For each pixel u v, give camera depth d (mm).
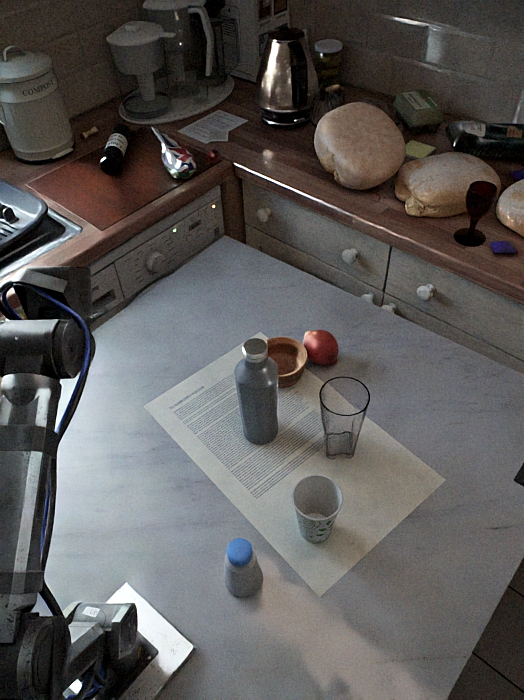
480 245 1291
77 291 618
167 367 1237
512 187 1327
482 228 1332
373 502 1002
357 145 1363
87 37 1720
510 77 1530
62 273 594
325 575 922
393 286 1467
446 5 1535
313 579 918
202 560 948
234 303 1362
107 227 1407
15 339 542
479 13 1492
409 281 1420
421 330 1273
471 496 1001
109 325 1333
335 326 1295
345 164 1361
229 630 873
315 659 841
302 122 1684
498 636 1595
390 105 1767
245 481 1042
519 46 1474
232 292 1388
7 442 517
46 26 1617
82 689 602
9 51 1575
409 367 1204
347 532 968
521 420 1102
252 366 944
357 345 1253
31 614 501
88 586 929
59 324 557
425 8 1576
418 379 1181
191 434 1117
